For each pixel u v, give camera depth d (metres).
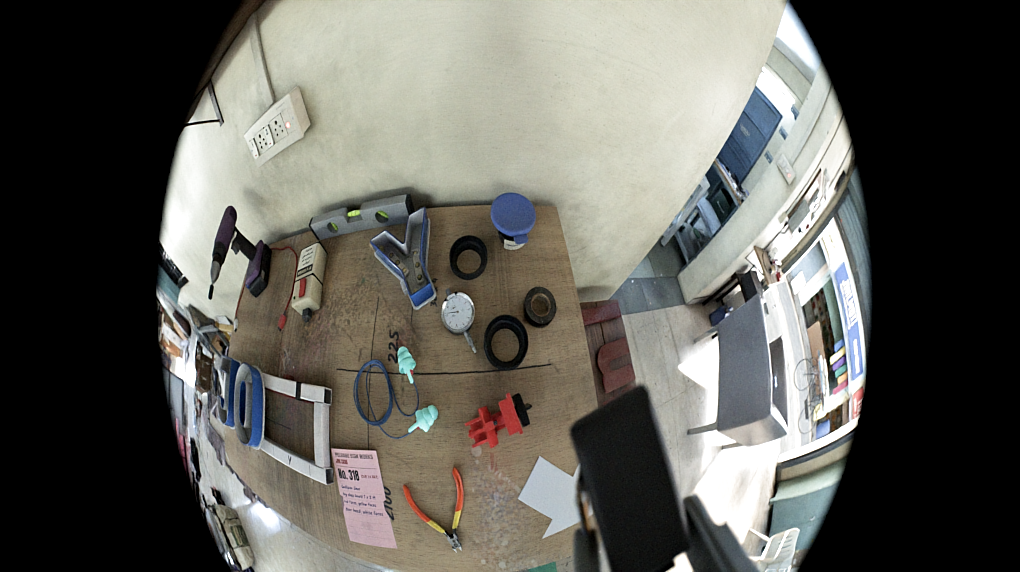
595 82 0.287
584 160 0.428
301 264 0.302
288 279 0.322
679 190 0.495
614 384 0.731
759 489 0.727
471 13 0.186
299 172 0.272
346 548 0.161
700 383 1.214
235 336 0.208
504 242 0.406
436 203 0.470
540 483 0.278
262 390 0.190
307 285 0.290
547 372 0.352
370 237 0.401
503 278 0.408
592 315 0.830
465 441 0.291
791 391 1.345
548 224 0.479
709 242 1.244
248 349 0.221
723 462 0.943
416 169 0.387
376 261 0.382
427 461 0.269
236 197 0.174
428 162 0.382
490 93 0.298
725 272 1.090
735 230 0.915
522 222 0.387
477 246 0.420
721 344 1.004
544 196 0.504
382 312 0.346
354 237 0.395
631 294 1.417
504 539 0.235
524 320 0.382
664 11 0.146
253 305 0.264
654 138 0.370
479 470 0.277
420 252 0.361
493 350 0.354
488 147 0.383
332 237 0.386
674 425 1.072
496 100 0.310
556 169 0.444
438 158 0.380
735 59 0.138
